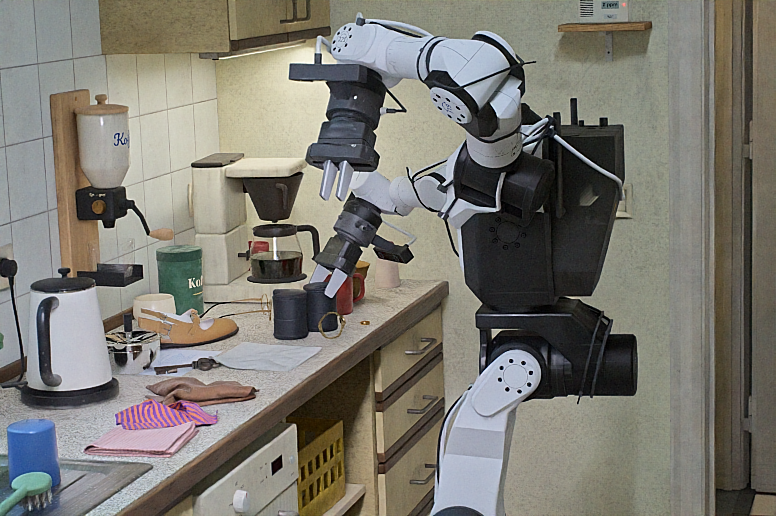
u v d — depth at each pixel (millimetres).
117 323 3727
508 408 3037
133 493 2556
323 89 4176
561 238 2942
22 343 3359
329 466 3572
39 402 3062
